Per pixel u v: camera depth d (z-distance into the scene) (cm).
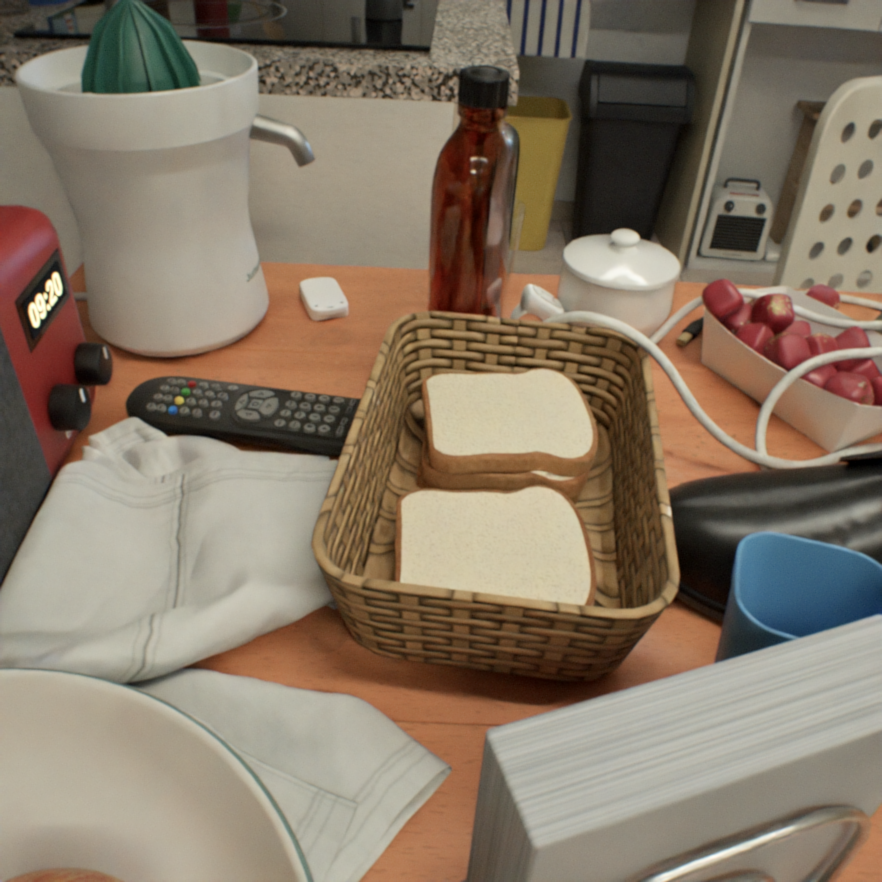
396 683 39.0
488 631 36.2
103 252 56.4
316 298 67.0
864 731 23.3
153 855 28.1
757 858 27.1
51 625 38.1
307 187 78.9
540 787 21.6
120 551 43.2
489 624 35.7
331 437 51.1
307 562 42.1
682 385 50.6
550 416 49.6
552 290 72.5
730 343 58.8
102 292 58.4
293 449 51.4
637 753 22.5
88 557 41.4
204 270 57.8
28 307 42.4
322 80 72.6
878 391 53.7
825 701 24.0
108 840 28.6
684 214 236.6
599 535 47.0
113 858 28.4
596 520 48.0
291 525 44.5
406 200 79.5
